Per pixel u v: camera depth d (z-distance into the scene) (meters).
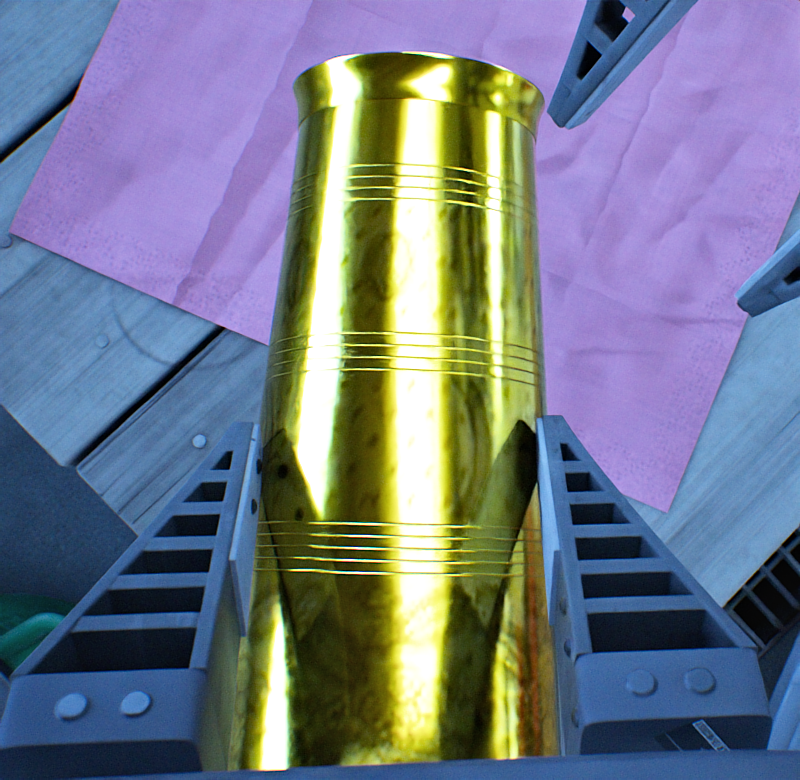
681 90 0.608
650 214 0.598
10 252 0.570
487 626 0.242
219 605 0.211
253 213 0.581
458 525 0.244
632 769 0.185
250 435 0.251
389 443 0.245
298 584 0.241
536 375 0.267
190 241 0.575
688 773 0.186
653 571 0.221
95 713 0.191
